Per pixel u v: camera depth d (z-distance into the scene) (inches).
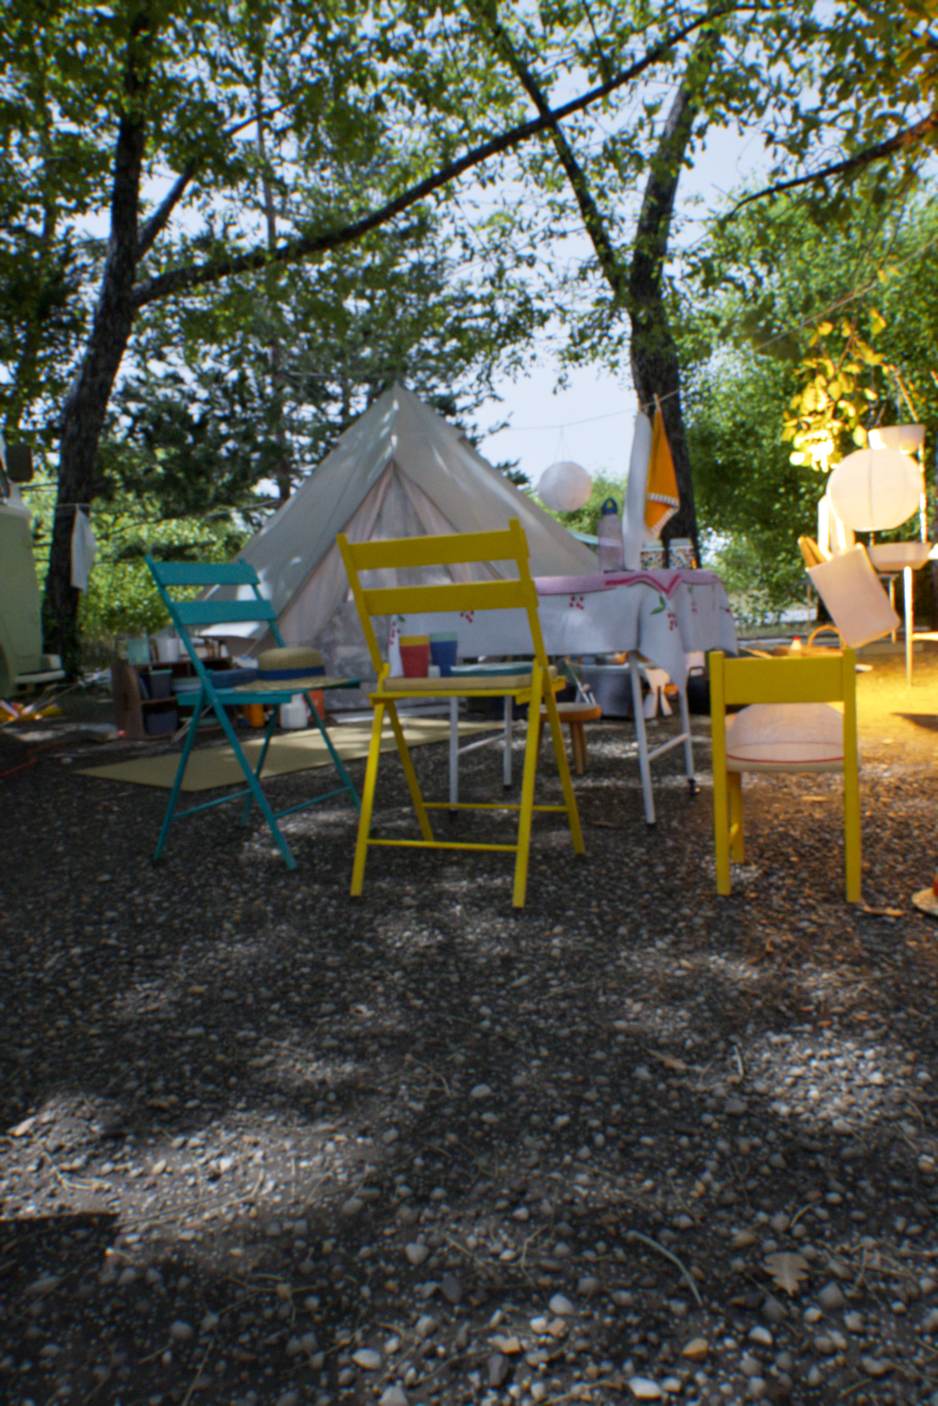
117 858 107.21
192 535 834.59
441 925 79.37
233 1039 59.79
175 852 108.67
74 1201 44.13
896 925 73.01
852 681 76.37
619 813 115.97
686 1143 45.74
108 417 419.42
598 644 102.14
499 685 84.78
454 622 110.00
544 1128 48.01
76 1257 40.14
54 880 100.08
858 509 168.05
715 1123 46.98
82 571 367.83
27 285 401.11
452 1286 36.65
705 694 201.19
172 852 108.39
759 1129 47.00
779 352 204.39
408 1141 47.30
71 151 414.38
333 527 268.08
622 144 313.72
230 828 120.28
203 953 75.17
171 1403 32.42
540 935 75.02
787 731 80.55
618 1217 40.89
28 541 185.95
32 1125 51.16
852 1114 47.85
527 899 85.07
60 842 117.35
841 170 242.76
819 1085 50.80
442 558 83.69
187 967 72.54
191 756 182.00
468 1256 38.94
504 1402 31.80
